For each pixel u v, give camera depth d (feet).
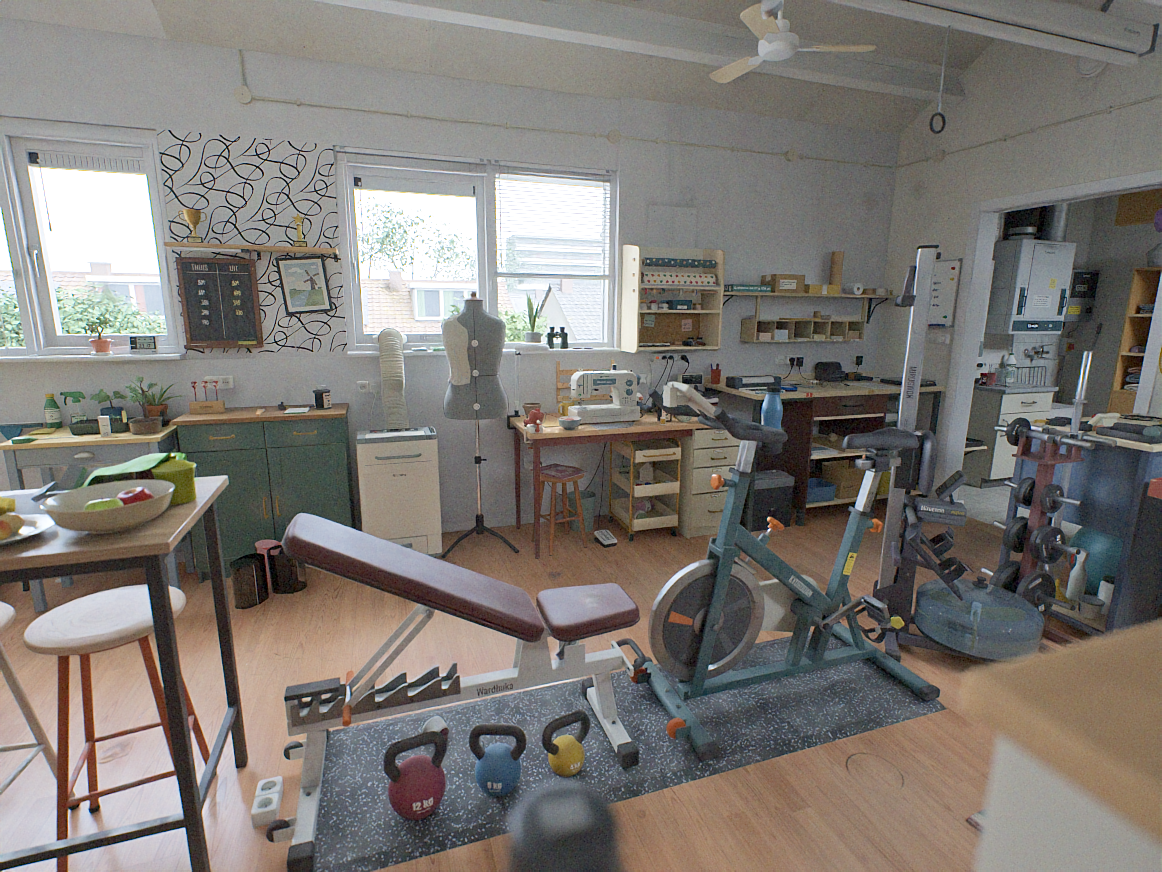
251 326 10.389
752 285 12.660
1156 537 7.921
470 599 5.315
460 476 12.127
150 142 9.480
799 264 13.790
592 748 6.208
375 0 8.681
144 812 5.415
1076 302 16.398
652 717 6.688
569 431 10.588
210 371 10.295
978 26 4.971
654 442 12.719
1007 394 14.955
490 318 10.464
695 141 12.369
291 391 10.779
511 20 9.301
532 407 11.400
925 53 11.827
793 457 12.844
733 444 11.843
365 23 9.511
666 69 11.242
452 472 12.056
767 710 6.824
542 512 12.886
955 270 12.826
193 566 10.280
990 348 16.341
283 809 5.460
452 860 4.970
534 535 10.962
